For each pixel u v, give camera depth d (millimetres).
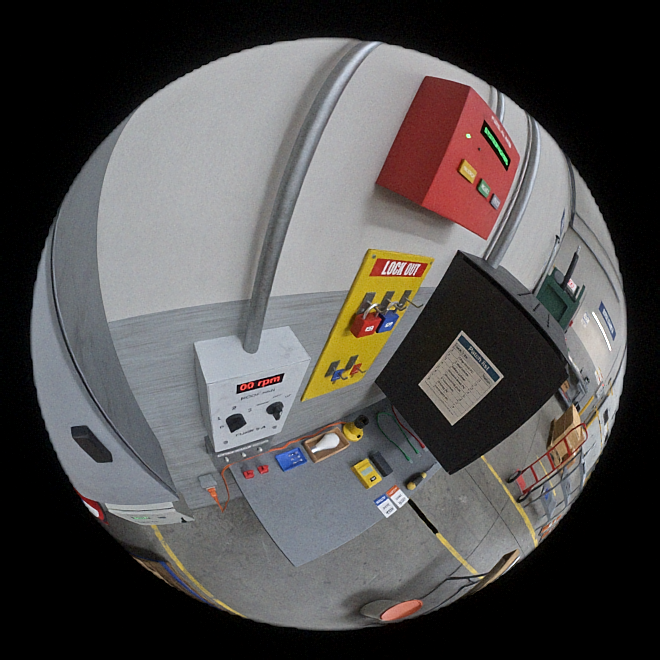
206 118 122
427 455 910
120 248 162
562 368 337
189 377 345
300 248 302
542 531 881
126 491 201
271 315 358
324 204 271
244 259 269
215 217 212
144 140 96
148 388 304
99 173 70
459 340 565
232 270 270
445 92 138
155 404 334
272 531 534
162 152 123
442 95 145
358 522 629
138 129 77
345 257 356
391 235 372
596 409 2341
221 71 69
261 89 120
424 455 907
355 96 165
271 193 227
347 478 753
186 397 371
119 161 92
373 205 309
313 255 322
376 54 93
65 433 77
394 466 836
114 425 146
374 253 370
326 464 774
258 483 647
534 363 404
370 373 752
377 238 361
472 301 521
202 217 203
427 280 543
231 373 294
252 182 206
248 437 441
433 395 646
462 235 490
